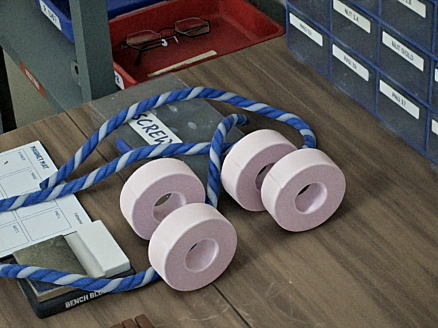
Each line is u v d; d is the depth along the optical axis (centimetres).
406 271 89.8
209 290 89.2
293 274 90.3
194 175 92.3
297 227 93.7
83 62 115.6
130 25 139.1
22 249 90.6
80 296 87.8
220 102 111.1
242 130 107.0
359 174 100.6
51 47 141.5
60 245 90.9
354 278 89.5
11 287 90.5
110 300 88.8
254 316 86.6
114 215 97.5
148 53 138.1
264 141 93.6
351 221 95.3
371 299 87.4
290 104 110.2
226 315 86.8
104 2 111.9
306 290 88.7
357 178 100.1
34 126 109.3
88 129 108.4
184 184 91.9
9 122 165.2
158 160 92.1
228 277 90.4
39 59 139.2
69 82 134.4
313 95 111.3
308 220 93.8
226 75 115.1
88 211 98.1
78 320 87.1
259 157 93.2
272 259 91.9
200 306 87.8
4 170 103.0
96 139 101.8
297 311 86.8
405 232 93.8
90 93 117.1
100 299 88.9
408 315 85.8
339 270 90.4
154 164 91.7
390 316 85.8
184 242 85.5
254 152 92.9
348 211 96.4
